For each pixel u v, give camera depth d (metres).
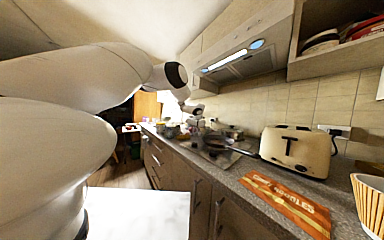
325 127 0.417
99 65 0.119
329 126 0.409
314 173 0.236
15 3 0.764
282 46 0.362
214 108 0.930
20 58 0.090
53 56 0.096
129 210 0.228
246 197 0.184
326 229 0.134
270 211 0.158
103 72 0.121
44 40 1.166
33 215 0.068
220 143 0.481
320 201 0.180
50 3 0.756
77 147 0.056
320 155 0.231
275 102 0.559
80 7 0.779
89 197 0.259
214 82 0.794
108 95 0.136
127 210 0.228
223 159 0.328
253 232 0.194
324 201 0.180
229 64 0.496
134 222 0.204
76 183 0.063
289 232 0.132
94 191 0.279
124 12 0.807
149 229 0.192
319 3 0.314
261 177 0.238
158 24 0.907
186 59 0.835
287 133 0.279
